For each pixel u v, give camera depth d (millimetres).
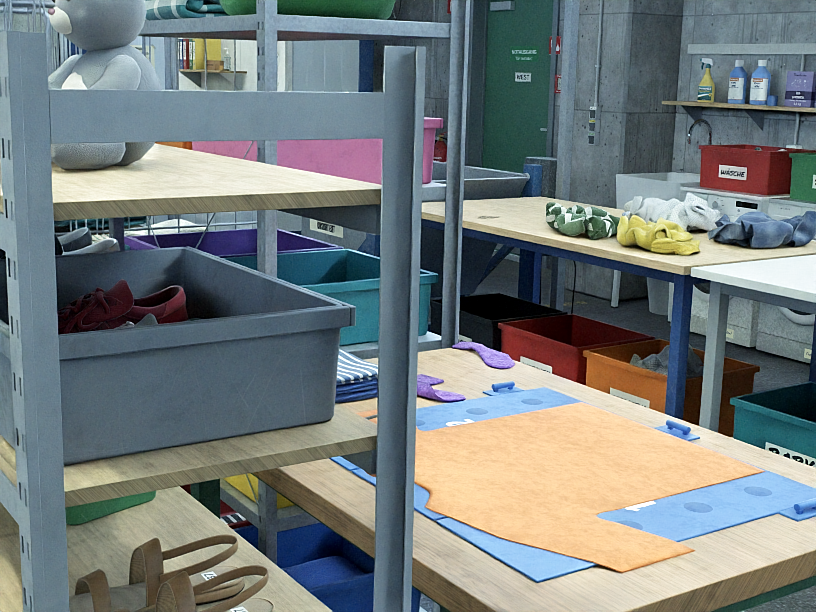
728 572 1450
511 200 5407
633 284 7598
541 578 1411
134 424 1109
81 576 1439
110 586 1413
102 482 1044
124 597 1357
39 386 983
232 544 1417
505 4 9019
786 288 3332
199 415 1146
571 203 5345
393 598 1243
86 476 1058
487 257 5906
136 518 1626
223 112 1029
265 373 1177
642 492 1704
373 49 9615
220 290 1469
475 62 9328
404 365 1193
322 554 3126
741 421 3712
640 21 7199
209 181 1171
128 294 1413
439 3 9601
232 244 3295
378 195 1144
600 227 4173
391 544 1228
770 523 1613
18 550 1510
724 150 6423
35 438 972
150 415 1117
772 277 3492
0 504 1665
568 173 5521
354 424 1232
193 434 1148
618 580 1420
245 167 1342
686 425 2057
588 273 7690
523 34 8946
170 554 1400
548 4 8667
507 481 1735
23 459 981
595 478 1758
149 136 995
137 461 1101
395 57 1118
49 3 4324
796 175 6045
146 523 1609
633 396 4129
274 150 2333
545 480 1744
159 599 1280
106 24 1247
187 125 1013
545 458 1843
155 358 1105
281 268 2895
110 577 1438
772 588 1491
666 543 1520
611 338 4767
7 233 955
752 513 1638
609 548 1498
